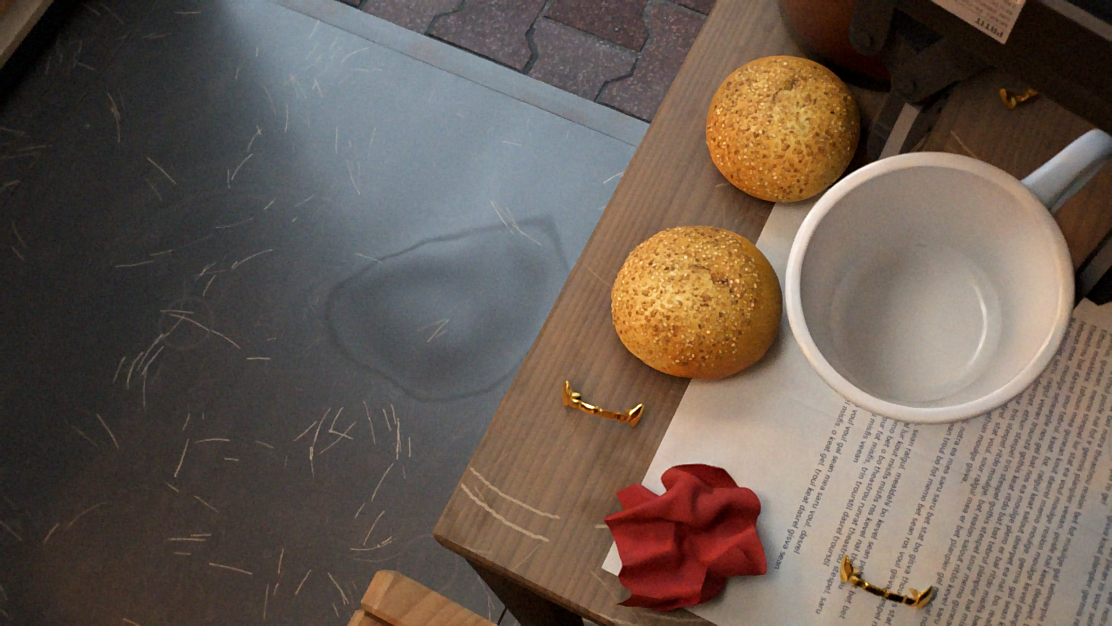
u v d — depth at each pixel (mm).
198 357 1472
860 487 482
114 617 1352
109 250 1539
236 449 1422
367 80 1617
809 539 475
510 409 505
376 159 1568
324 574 1357
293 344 1471
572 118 1573
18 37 1573
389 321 1475
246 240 1532
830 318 422
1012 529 472
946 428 489
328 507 1387
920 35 336
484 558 481
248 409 1441
